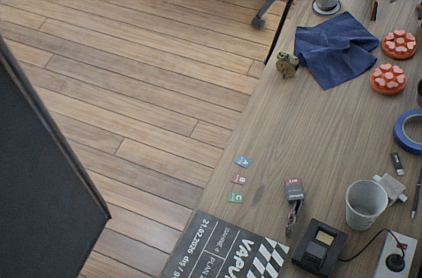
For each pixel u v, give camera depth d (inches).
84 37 102.12
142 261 77.05
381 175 46.41
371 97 50.87
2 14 107.69
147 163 85.79
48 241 23.50
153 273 75.95
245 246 43.78
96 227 29.31
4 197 19.60
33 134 21.46
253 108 51.46
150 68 96.44
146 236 79.07
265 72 53.68
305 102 51.27
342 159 47.60
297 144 48.86
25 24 105.53
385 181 44.81
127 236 79.42
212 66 95.33
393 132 48.42
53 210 23.78
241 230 44.56
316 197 45.87
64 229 25.10
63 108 93.38
